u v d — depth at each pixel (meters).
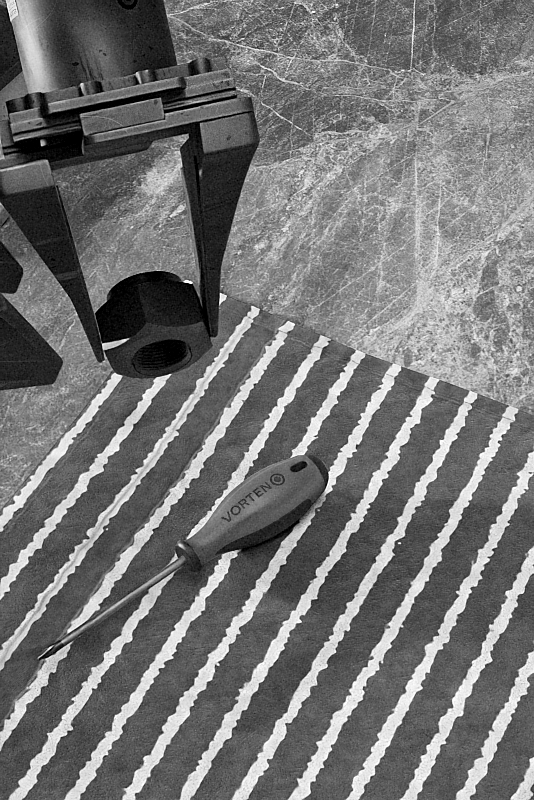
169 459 0.928
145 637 0.856
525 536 0.893
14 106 0.582
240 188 0.614
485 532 0.895
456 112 1.111
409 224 1.045
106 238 1.041
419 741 0.817
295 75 1.137
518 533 0.894
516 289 1.010
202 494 0.913
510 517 0.901
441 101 1.118
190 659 0.848
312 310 1.001
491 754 0.813
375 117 1.109
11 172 0.569
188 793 0.801
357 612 0.864
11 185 0.570
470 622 0.860
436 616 0.862
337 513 0.902
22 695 0.836
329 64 1.144
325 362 0.972
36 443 0.939
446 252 1.030
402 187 1.067
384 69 1.140
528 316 0.996
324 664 0.845
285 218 1.050
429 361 0.974
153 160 1.085
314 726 0.823
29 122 0.575
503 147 1.089
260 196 1.063
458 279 1.015
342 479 0.918
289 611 0.865
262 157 1.086
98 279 1.019
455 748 0.815
